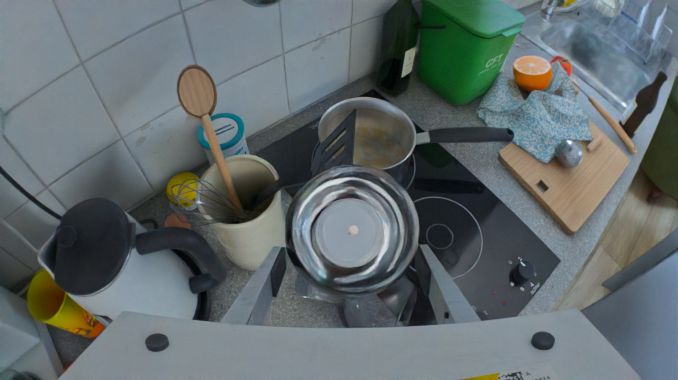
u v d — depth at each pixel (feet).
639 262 3.133
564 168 2.153
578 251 1.868
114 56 1.351
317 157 1.415
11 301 1.325
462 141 1.966
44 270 1.351
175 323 0.289
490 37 1.947
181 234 1.211
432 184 2.111
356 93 2.553
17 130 1.203
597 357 0.207
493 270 1.809
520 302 1.701
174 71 1.626
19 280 1.670
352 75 2.542
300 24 1.926
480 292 1.744
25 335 1.283
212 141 1.503
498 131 1.954
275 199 1.488
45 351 1.372
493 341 0.254
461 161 2.230
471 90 2.372
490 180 2.152
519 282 1.764
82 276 1.036
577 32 3.518
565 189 2.059
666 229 5.139
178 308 1.451
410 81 2.639
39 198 1.496
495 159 2.244
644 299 2.607
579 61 3.699
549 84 2.504
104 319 1.184
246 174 1.703
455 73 2.287
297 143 2.272
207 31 1.592
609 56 3.306
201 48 1.638
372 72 2.663
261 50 1.890
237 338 0.274
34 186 1.434
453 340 0.262
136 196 1.991
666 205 5.448
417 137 2.030
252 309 0.445
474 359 0.236
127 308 1.181
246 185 1.775
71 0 1.045
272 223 1.554
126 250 1.115
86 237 1.109
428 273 0.545
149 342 0.249
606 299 3.368
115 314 1.168
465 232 1.937
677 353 1.790
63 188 1.579
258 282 0.518
